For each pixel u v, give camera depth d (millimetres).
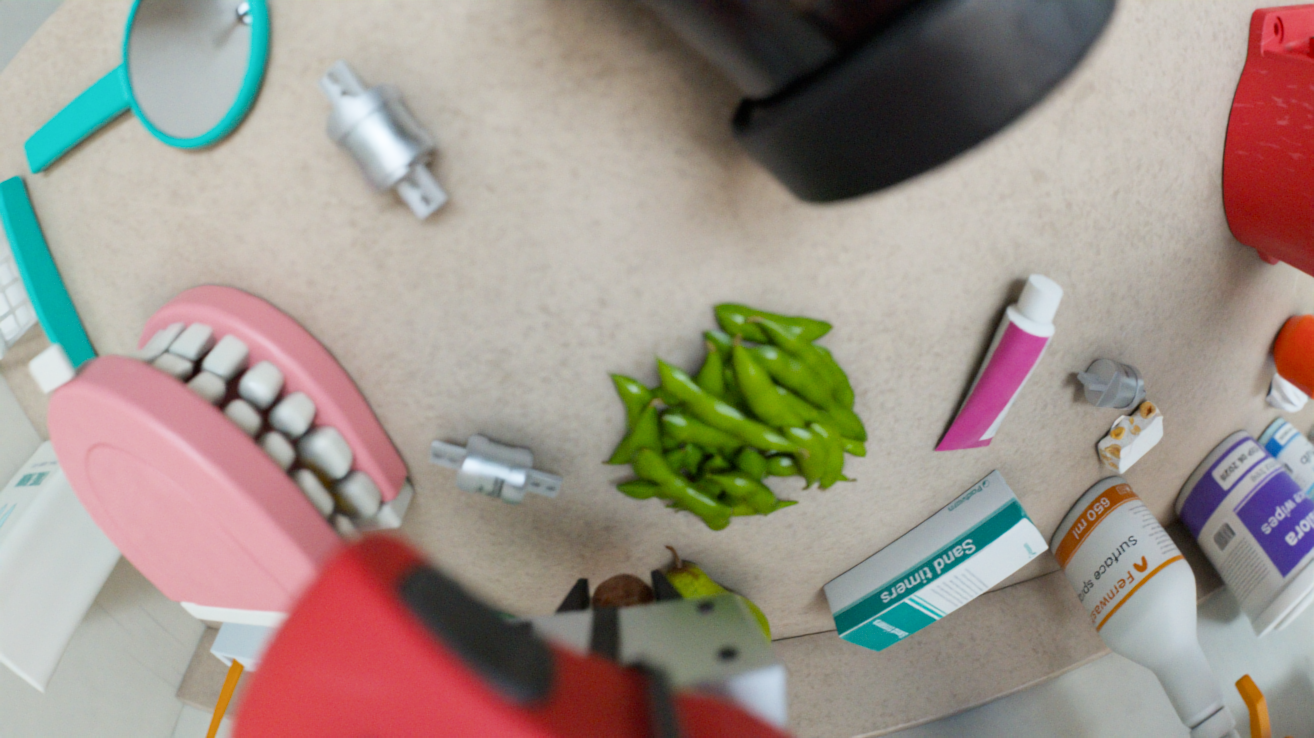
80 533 203
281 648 64
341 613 64
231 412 158
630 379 227
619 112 168
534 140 172
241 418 161
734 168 182
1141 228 192
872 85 76
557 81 160
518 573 319
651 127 172
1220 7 114
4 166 124
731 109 169
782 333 204
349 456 215
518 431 249
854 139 87
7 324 178
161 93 130
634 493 250
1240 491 268
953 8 60
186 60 126
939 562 282
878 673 348
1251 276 205
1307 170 109
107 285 182
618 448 252
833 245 200
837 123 86
